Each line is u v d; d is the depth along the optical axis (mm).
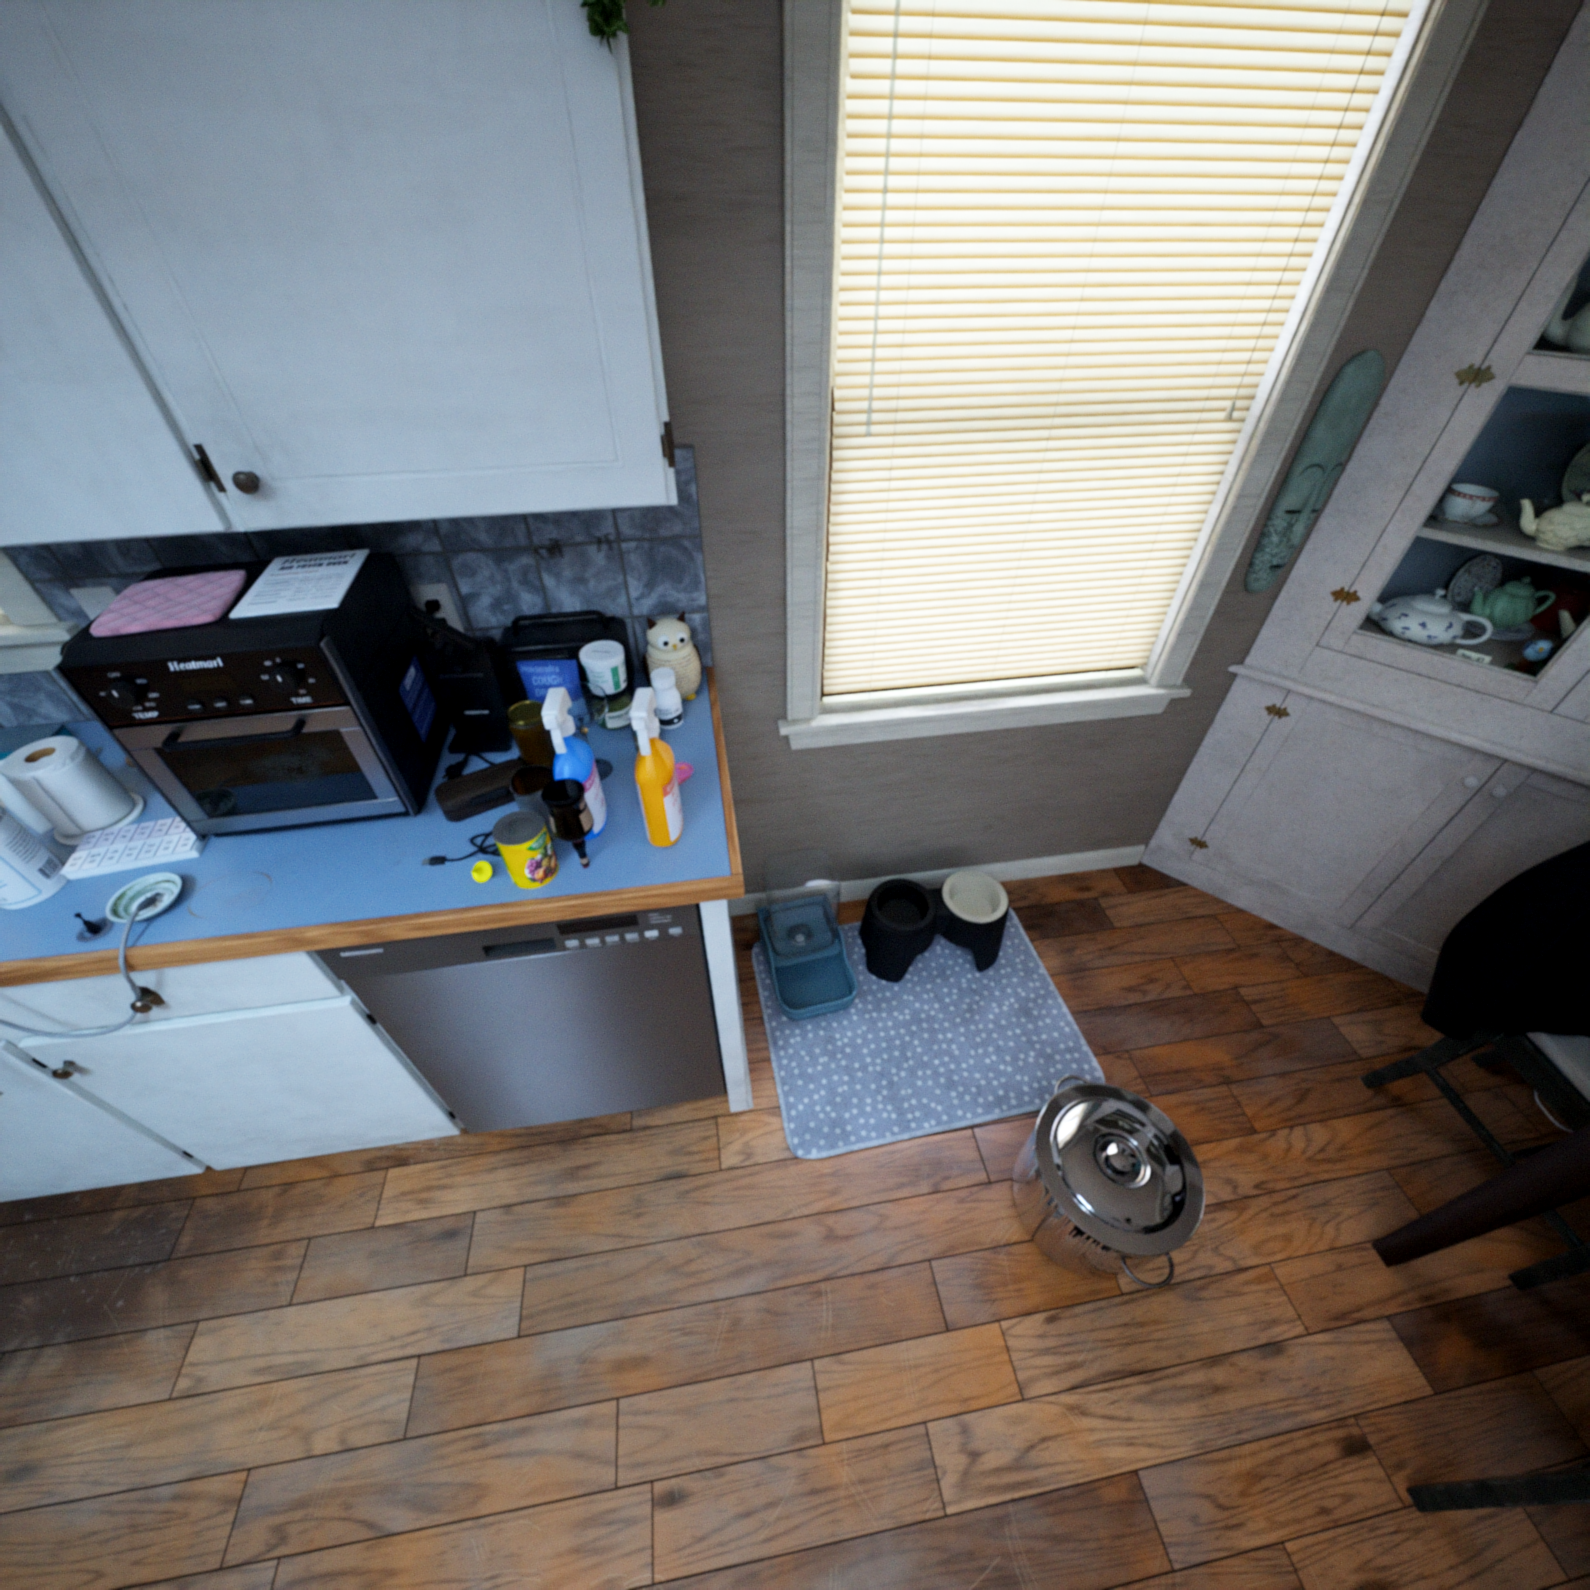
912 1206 1540
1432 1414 1270
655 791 1030
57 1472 1211
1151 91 1005
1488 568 1672
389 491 907
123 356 768
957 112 987
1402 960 1930
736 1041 1455
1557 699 1427
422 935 1031
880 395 1229
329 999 1164
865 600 1507
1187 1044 1828
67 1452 1231
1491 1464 1218
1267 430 1348
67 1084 1203
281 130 670
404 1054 1288
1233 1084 1746
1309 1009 1903
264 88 650
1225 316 1230
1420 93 1026
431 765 1224
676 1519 1175
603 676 1268
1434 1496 1151
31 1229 1499
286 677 906
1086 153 1041
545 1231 1503
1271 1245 1480
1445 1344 1348
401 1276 1440
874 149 1001
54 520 866
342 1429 1260
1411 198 1133
